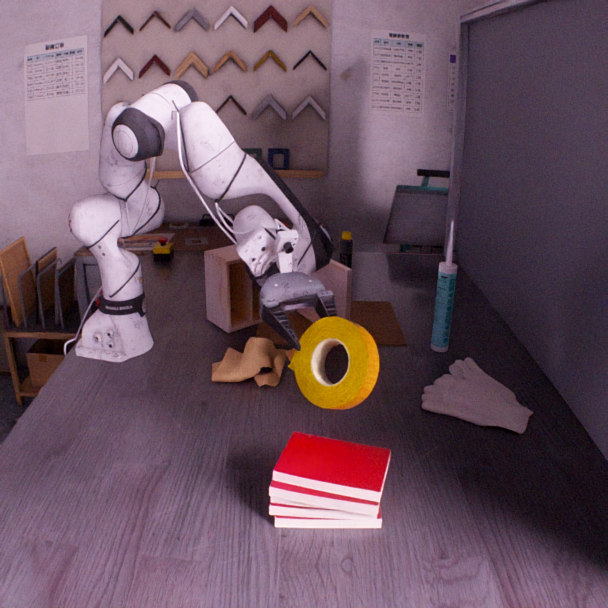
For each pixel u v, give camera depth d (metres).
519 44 1.387
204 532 0.813
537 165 1.338
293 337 0.863
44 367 2.722
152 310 1.617
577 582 0.689
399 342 1.449
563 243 1.203
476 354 1.399
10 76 2.502
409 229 2.587
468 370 1.289
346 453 0.882
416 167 2.748
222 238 2.545
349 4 2.445
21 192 2.743
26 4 2.361
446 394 1.180
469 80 1.889
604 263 1.008
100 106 2.598
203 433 1.061
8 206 2.768
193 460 0.981
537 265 1.361
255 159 1.037
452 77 2.575
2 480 0.866
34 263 2.700
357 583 0.727
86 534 0.779
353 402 0.815
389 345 1.440
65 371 1.255
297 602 0.694
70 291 2.794
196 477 0.937
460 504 0.879
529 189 1.401
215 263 1.451
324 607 0.686
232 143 1.012
